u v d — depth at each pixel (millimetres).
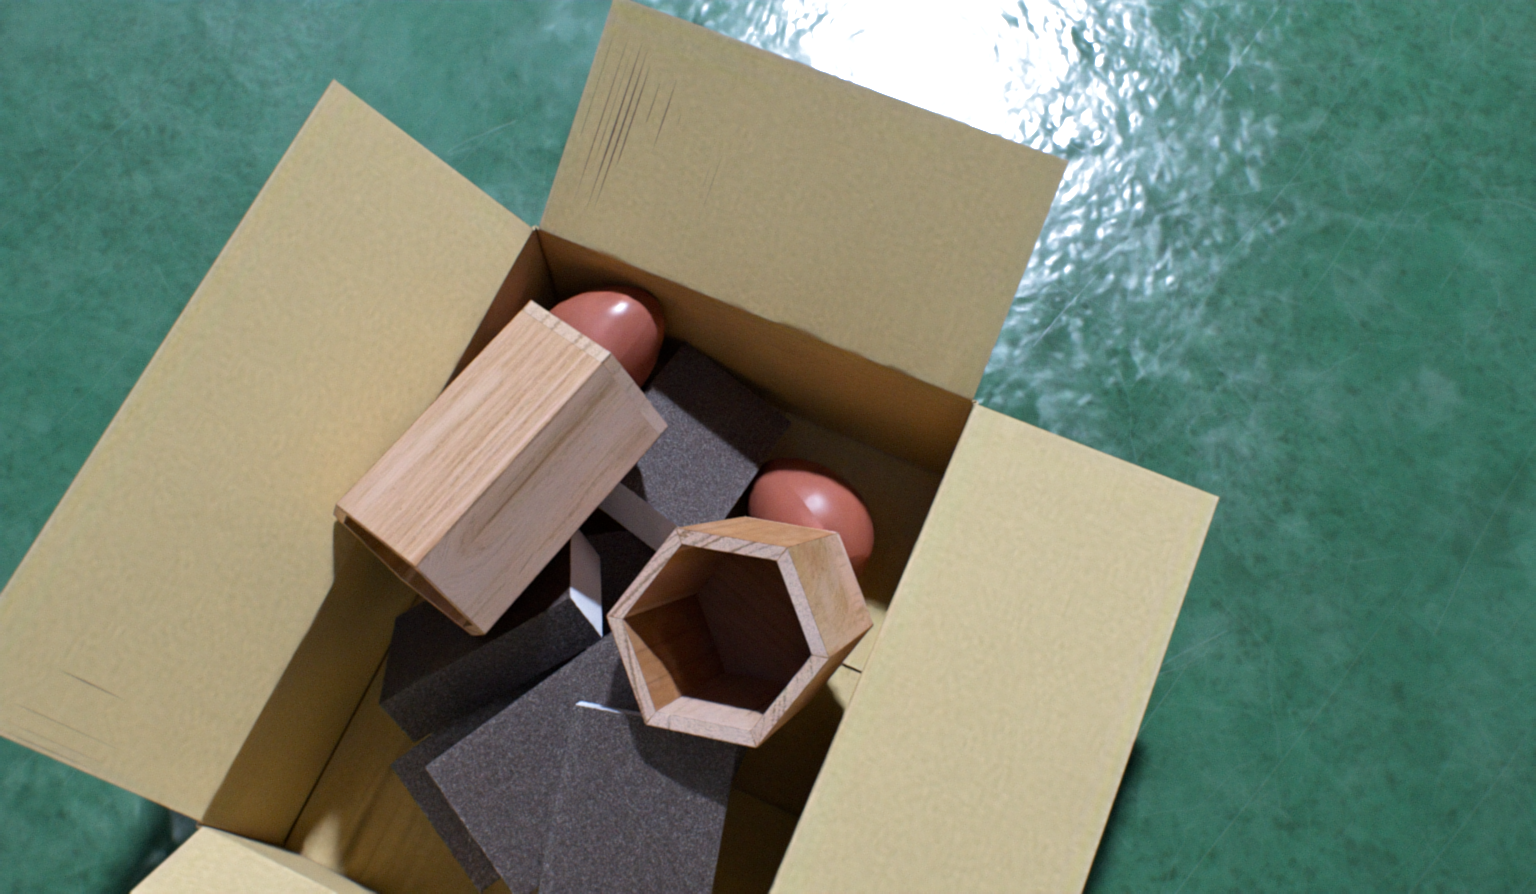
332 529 633
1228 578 744
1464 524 754
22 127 849
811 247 669
